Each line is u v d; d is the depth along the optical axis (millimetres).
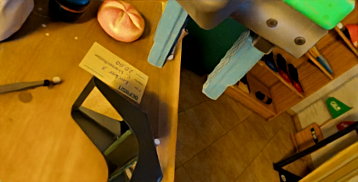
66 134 336
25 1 334
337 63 2422
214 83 160
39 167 289
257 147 2428
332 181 2331
